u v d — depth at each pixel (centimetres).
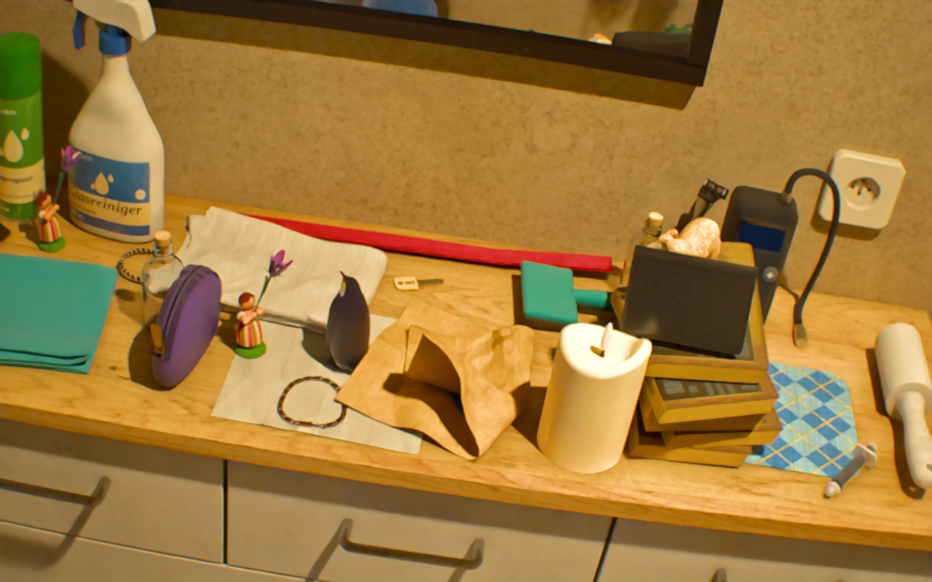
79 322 115.9
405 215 136.9
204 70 128.6
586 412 105.9
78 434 110.1
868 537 108.3
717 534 110.8
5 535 119.3
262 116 131.2
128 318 119.0
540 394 117.8
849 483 112.5
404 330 122.4
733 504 108.6
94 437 110.1
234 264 125.4
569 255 135.6
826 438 117.1
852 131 126.4
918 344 123.7
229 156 134.3
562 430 108.1
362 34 125.0
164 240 112.8
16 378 109.8
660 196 133.0
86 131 122.8
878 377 126.5
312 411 111.7
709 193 129.3
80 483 113.7
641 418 114.2
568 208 134.8
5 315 115.1
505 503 110.4
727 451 111.3
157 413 108.9
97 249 127.4
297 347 118.4
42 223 124.5
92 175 124.8
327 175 134.8
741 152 129.1
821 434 117.5
